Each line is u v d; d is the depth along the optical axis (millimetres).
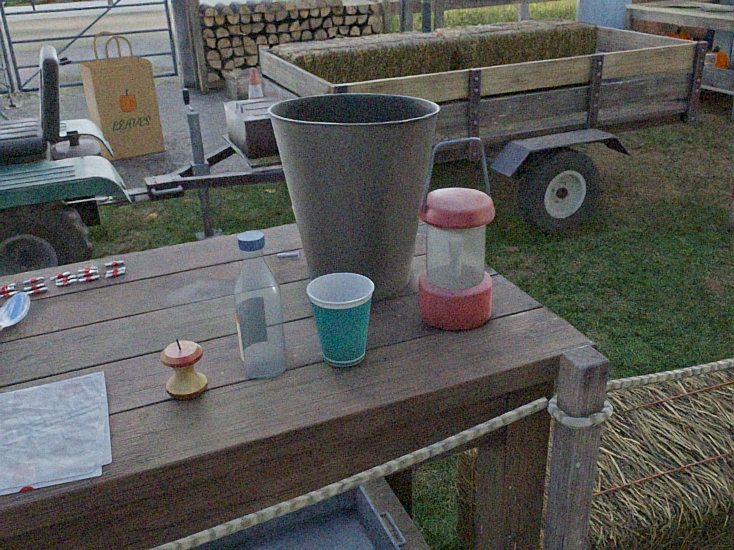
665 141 4897
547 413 1121
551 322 1109
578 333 1077
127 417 931
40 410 944
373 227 1124
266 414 926
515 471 1145
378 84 3078
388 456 1036
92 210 3212
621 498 1495
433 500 1972
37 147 2991
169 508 926
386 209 1114
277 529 1572
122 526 909
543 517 1465
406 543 1530
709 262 3248
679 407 1752
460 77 3213
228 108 3537
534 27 4159
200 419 922
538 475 1170
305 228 1170
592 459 963
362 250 1142
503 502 1163
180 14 6966
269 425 906
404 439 1035
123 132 5028
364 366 1018
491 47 3975
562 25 4190
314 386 978
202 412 935
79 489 816
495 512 1194
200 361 1046
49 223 2856
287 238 1444
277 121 1106
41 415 934
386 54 3757
